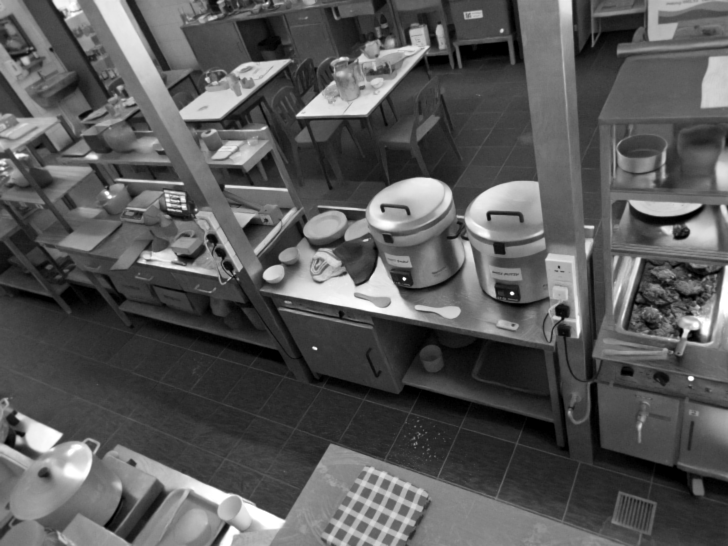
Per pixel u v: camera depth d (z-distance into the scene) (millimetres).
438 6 6045
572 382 2268
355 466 1174
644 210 1997
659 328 2080
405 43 6485
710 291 2161
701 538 2269
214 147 3140
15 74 7510
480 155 4882
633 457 2584
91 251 3714
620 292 2205
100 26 2143
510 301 2363
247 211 3402
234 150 3061
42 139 8098
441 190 2487
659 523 2352
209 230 2718
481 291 2496
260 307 3090
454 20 6049
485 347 2966
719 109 1502
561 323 2013
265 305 3047
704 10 4926
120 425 3672
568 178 1641
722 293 2064
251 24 7733
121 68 2254
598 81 5260
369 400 3252
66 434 3753
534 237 2128
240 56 7804
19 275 5154
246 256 2875
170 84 6438
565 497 2536
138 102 2353
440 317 2449
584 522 2436
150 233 3670
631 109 1623
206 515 2042
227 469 3173
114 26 2140
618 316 2122
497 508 1027
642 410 2129
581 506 2489
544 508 2527
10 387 4310
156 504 2142
